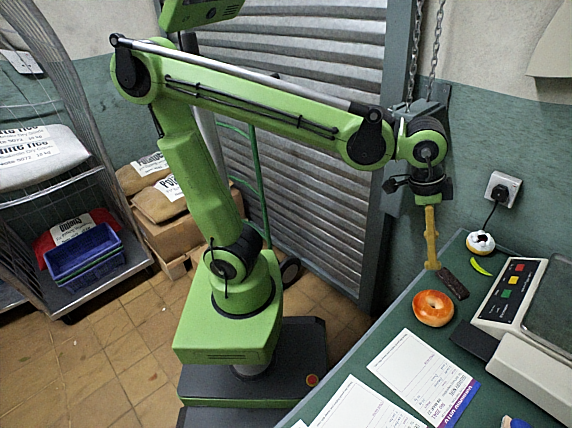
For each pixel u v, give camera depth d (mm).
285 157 1585
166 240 1757
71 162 1372
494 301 760
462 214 1069
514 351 624
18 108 1678
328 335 1572
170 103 662
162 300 1793
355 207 1375
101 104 1961
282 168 1650
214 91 554
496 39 752
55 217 2023
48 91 1726
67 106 1762
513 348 630
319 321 1486
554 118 742
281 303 980
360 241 1476
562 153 762
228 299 877
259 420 1130
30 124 1731
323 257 1756
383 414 614
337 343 1535
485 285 863
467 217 1060
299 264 1808
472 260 932
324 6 1022
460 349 717
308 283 1843
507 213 947
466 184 1009
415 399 633
